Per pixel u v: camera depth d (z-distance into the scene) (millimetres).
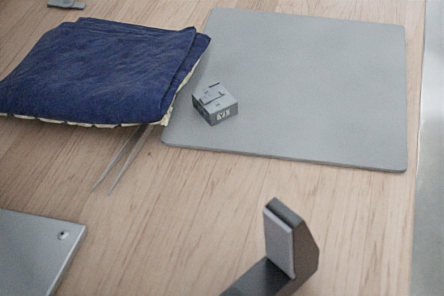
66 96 489
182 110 523
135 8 642
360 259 422
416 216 1515
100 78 509
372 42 602
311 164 486
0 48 586
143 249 424
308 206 455
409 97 549
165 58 517
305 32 611
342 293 403
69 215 444
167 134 501
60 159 483
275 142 498
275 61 576
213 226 440
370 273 414
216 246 427
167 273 410
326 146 496
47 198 454
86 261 416
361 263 420
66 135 503
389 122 518
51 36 556
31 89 495
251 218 446
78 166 478
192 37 542
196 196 459
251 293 367
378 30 617
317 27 618
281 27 617
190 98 534
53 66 519
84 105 484
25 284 393
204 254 422
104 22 576
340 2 660
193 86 546
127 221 441
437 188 1584
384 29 619
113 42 547
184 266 415
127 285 403
